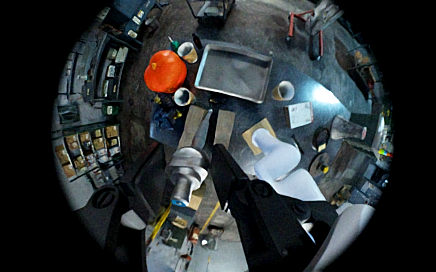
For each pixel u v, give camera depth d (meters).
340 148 1.214
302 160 0.540
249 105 0.503
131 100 1.510
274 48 1.028
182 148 0.063
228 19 0.958
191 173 0.051
